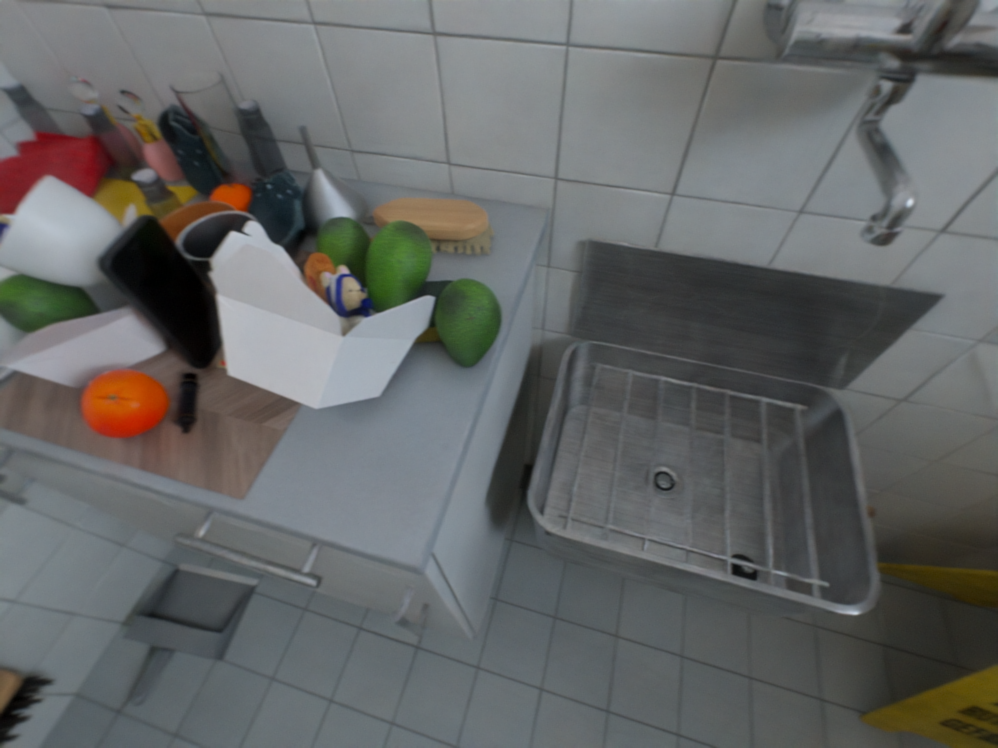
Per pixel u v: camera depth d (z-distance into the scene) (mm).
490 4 477
